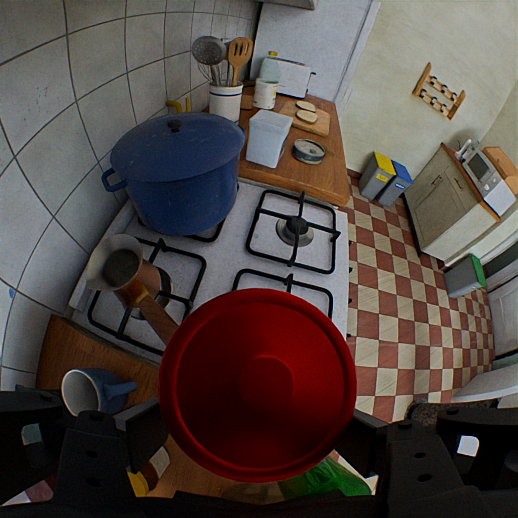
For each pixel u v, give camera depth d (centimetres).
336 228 53.3
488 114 79.8
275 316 7.7
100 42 12.6
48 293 24.7
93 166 29.8
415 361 122.5
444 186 139.8
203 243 44.3
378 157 169.2
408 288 153.1
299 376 6.6
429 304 149.4
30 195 16.7
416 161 169.2
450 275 158.6
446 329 140.1
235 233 47.0
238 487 19.3
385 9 50.0
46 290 24.1
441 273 171.1
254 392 6.0
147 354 31.6
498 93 50.0
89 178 29.9
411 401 106.8
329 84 89.8
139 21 15.9
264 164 52.6
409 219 197.3
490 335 145.9
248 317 7.5
